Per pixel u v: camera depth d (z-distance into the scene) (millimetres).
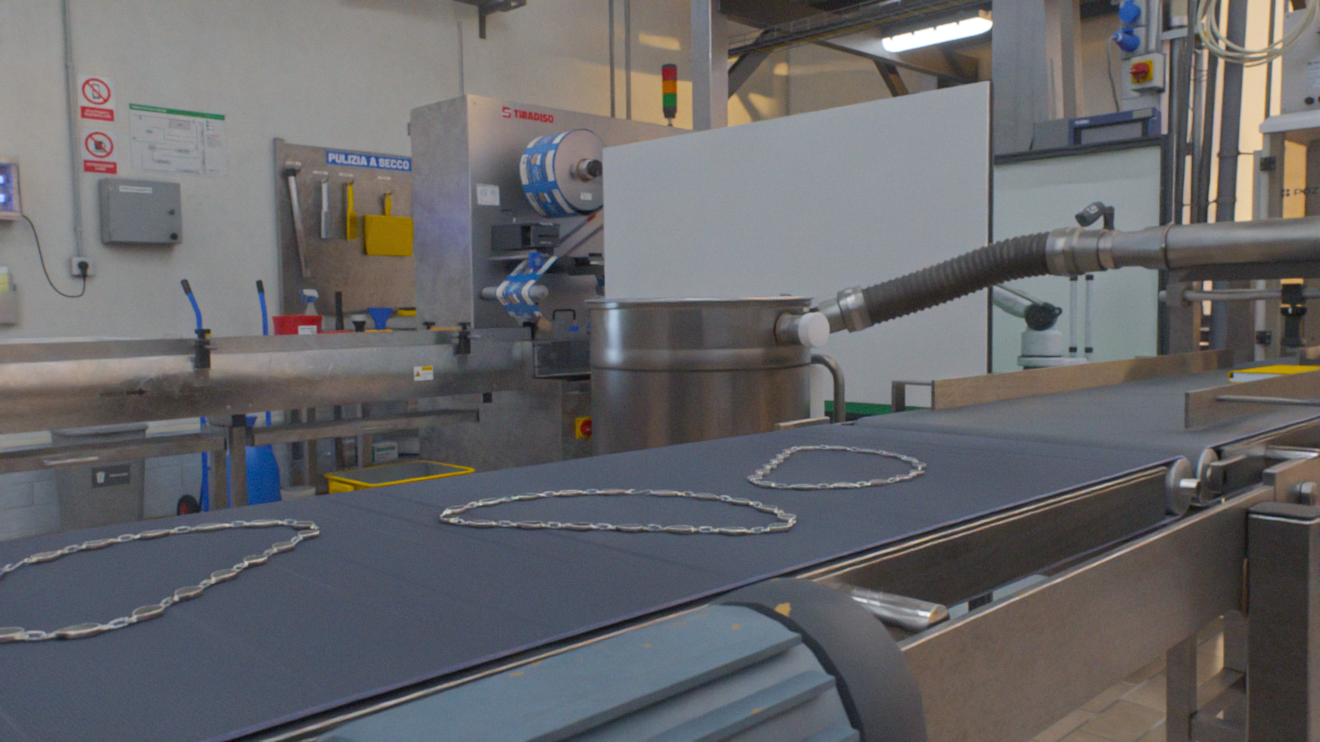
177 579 415
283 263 5140
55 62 4466
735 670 243
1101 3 5940
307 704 282
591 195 3827
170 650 328
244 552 460
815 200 2704
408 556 448
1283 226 1585
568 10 6418
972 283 1930
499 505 563
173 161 4805
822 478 644
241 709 279
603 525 509
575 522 516
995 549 539
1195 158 3590
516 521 520
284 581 410
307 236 5223
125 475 4379
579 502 570
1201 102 3577
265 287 5126
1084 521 616
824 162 2678
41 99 4433
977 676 418
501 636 337
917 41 5924
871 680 261
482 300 3865
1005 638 434
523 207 3985
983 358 2395
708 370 1879
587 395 3583
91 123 4567
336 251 5334
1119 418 959
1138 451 792
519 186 3969
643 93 6889
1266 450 857
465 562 437
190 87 4852
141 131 4707
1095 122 3604
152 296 4761
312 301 5142
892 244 2549
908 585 481
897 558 474
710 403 1883
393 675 303
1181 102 3571
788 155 2759
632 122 4374
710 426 1886
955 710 406
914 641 386
